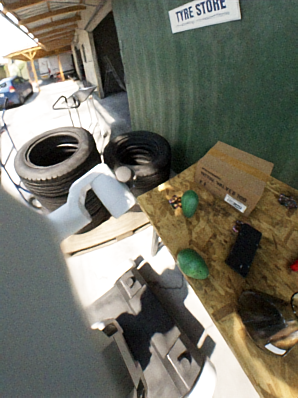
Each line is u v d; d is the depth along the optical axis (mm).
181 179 527
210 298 121
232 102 613
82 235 731
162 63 1177
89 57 4712
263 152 440
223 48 598
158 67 1244
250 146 507
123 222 795
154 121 1522
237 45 523
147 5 1129
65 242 682
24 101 6562
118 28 1846
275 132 385
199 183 462
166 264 502
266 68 403
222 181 356
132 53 1686
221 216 301
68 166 659
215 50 653
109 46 4993
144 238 714
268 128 419
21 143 2524
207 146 826
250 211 246
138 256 596
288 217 183
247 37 458
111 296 342
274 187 286
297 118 293
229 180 329
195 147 943
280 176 341
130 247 670
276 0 295
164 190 500
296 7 238
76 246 651
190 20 758
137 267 527
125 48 1834
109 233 726
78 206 224
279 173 347
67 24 5440
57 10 3373
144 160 1253
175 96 1099
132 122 2176
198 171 466
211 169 403
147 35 1286
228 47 571
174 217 368
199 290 144
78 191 247
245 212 261
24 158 768
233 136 620
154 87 1401
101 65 5025
